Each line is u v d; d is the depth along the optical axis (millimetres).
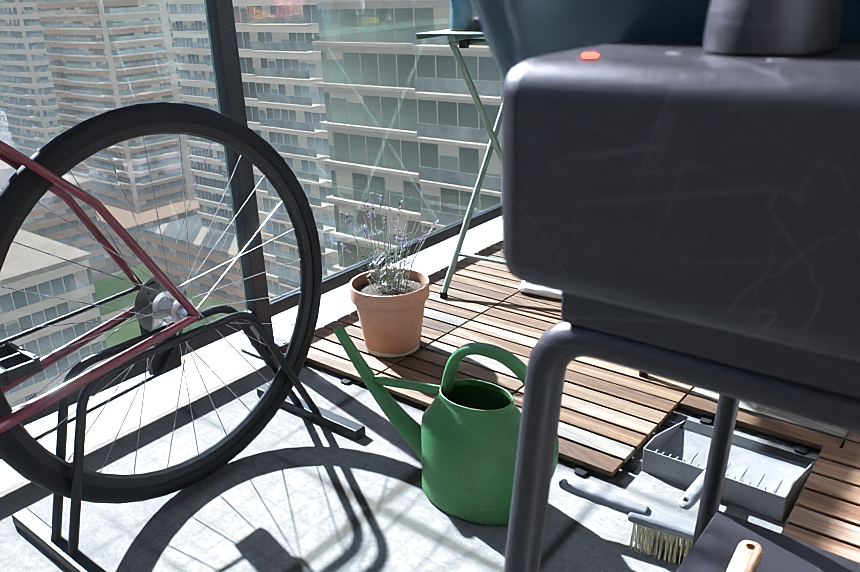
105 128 1144
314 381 1774
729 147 211
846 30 257
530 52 338
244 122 1744
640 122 225
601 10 306
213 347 1964
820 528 1116
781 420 1509
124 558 1242
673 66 221
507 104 253
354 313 2077
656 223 231
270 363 1547
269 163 1406
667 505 1311
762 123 203
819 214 202
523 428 442
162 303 1316
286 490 1393
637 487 1361
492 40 356
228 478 1435
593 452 1429
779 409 348
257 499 1372
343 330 1420
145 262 1192
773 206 208
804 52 219
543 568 1184
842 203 197
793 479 1359
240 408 1673
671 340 369
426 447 1312
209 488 1408
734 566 735
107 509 1362
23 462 1145
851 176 194
